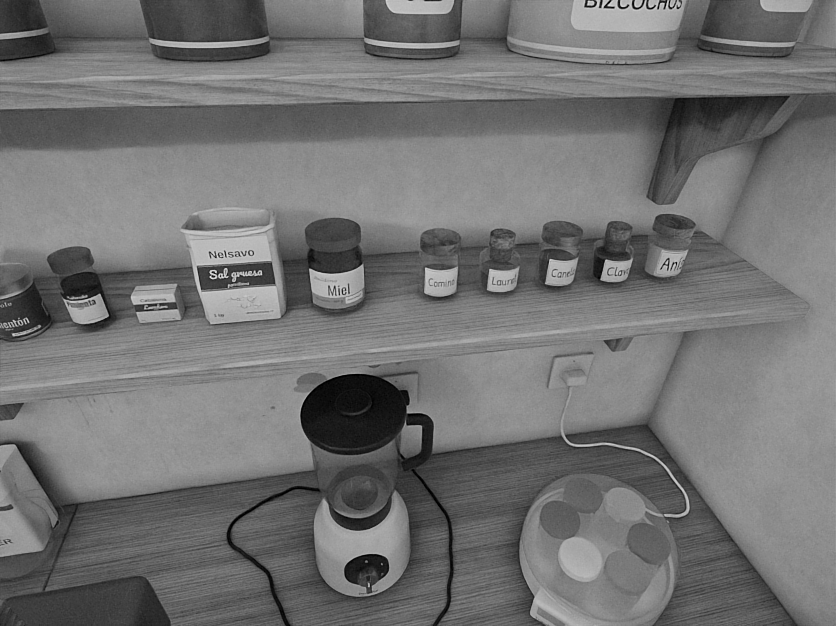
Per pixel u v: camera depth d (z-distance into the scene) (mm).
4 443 875
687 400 1051
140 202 688
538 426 1126
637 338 1025
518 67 472
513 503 1009
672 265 725
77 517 962
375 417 692
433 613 836
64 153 637
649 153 792
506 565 905
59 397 555
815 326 758
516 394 1052
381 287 717
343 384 744
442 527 962
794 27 551
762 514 887
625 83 476
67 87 394
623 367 1067
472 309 677
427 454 782
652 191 818
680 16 500
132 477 979
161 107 415
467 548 929
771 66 511
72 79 393
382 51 500
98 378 553
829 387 745
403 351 611
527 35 521
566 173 785
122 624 415
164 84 405
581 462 1095
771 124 603
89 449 918
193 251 575
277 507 989
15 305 579
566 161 773
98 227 697
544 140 747
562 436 1110
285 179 708
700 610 849
